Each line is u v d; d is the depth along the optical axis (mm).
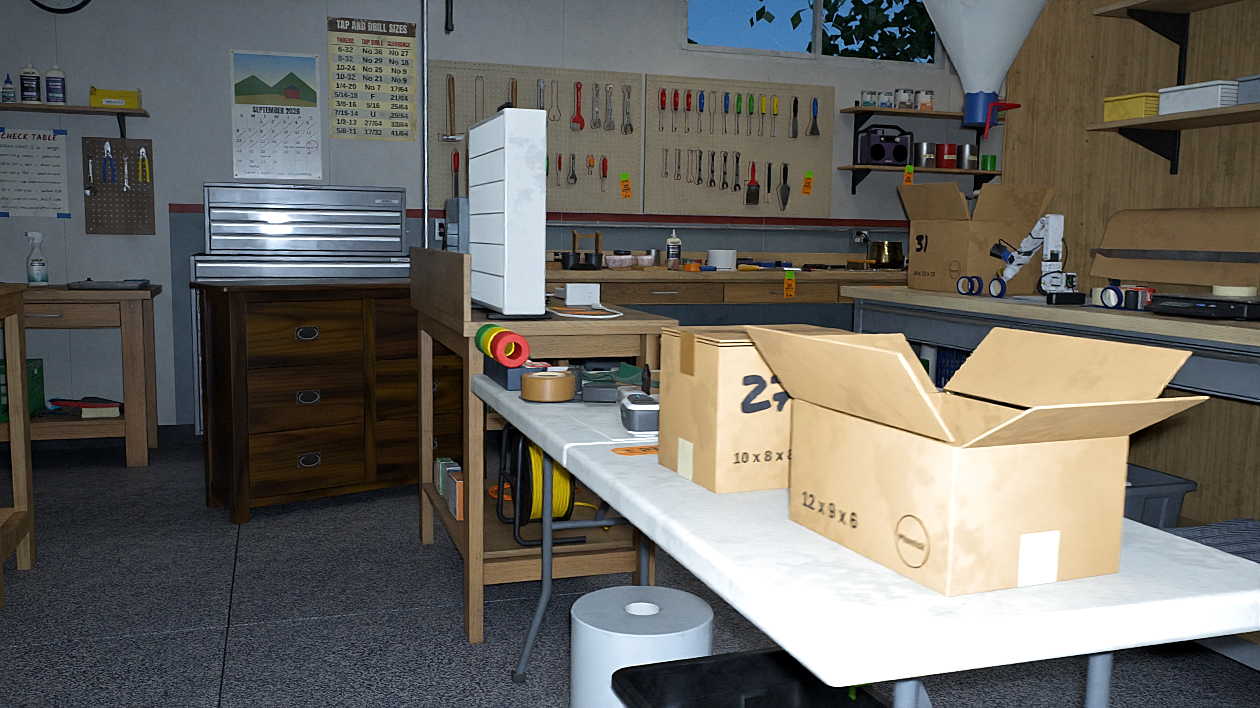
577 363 5659
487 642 2821
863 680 931
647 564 2645
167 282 5212
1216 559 1176
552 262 5256
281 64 5259
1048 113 4062
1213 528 2924
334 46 5327
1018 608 1009
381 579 3314
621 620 2158
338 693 2497
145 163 5062
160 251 5186
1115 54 3734
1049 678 2651
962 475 1025
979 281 3559
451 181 5565
